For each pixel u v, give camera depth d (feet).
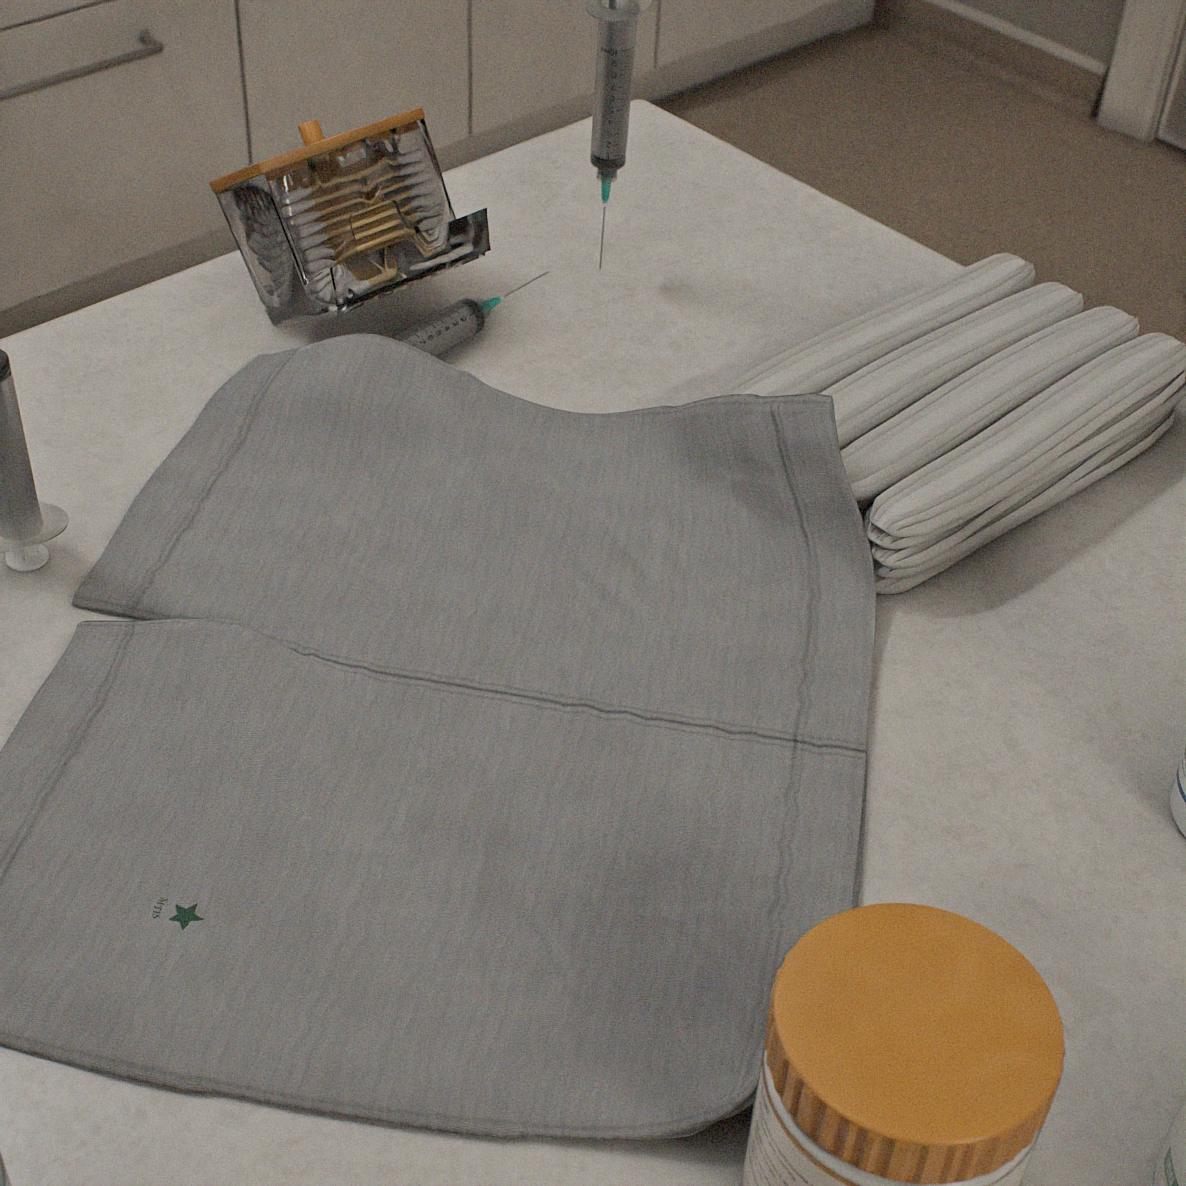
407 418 2.488
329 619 2.210
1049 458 2.355
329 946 1.837
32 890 1.879
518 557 2.311
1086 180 8.720
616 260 2.913
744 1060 1.738
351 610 2.225
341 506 2.374
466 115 8.006
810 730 2.098
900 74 9.542
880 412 2.414
